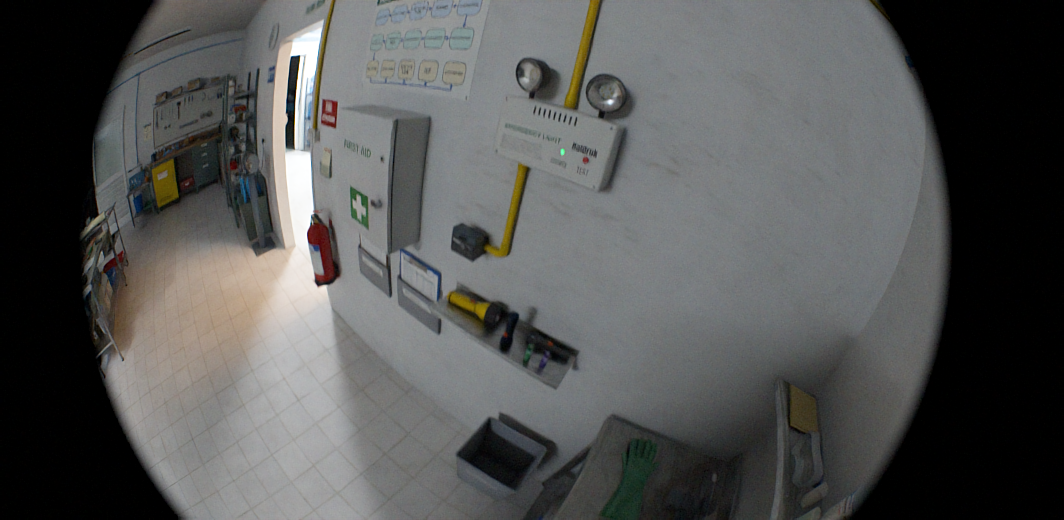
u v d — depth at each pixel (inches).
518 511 42.21
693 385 27.69
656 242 25.59
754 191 19.01
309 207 124.63
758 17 12.36
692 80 18.74
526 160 25.92
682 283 25.36
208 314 53.92
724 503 18.81
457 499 42.56
